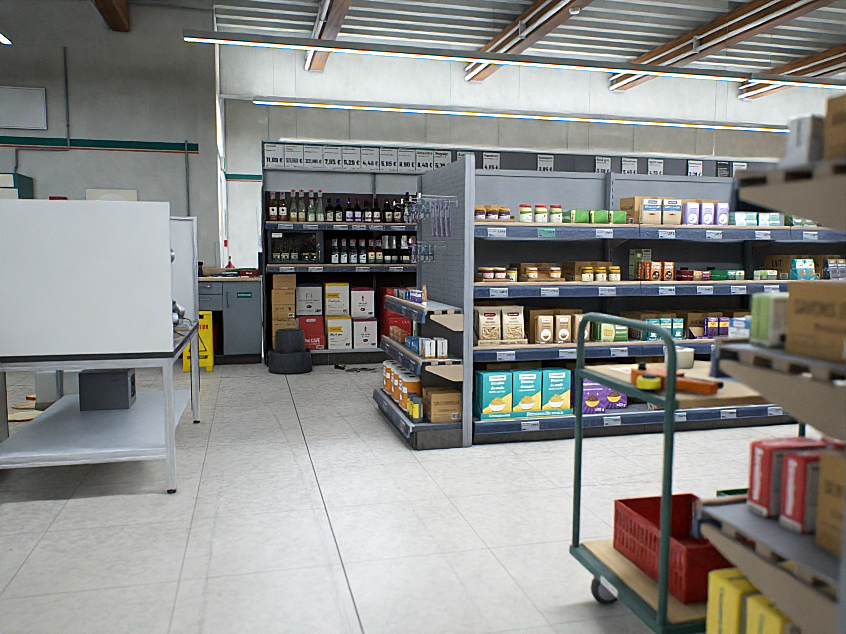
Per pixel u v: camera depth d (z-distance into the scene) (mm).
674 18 7733
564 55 9326
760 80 7271
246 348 7351
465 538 2934
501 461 4010
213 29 7537
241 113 10576
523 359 4430
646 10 7535
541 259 4977
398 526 3059
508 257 4915
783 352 1465
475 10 7696
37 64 7161
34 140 7217
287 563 2693
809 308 1397
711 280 4996
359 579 2565
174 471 3451
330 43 6179
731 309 5220
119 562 2696
